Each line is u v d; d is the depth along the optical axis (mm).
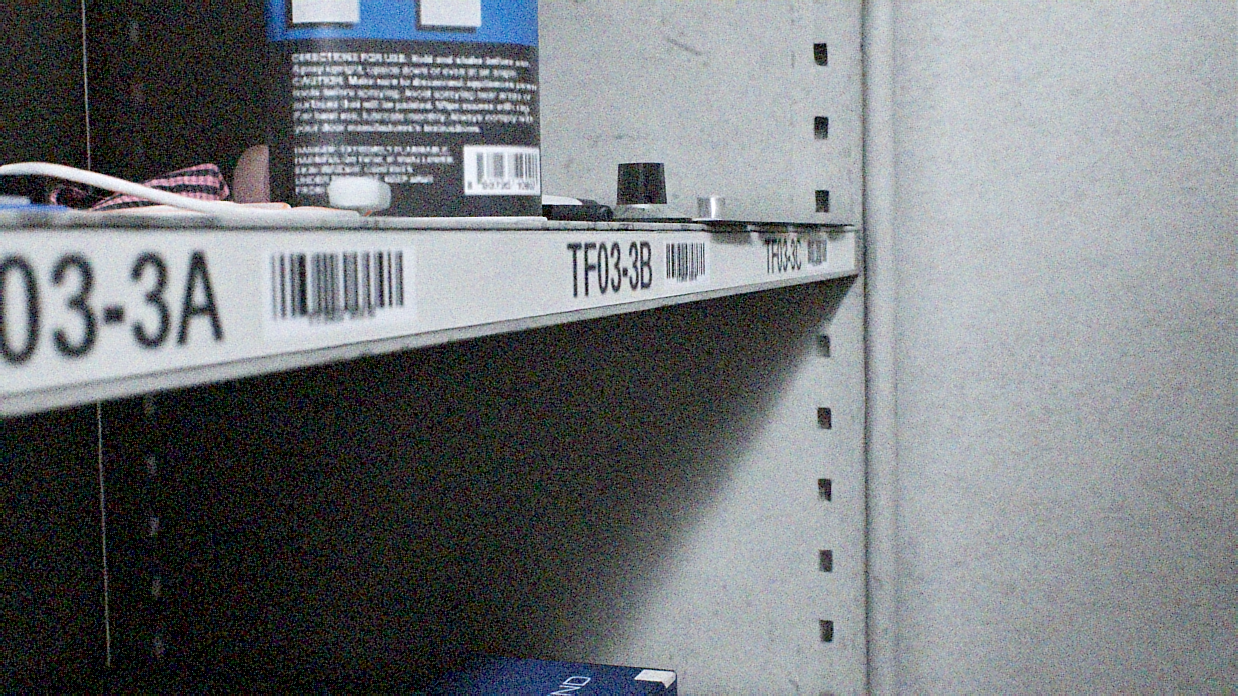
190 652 1192
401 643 1131
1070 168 975
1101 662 989
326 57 508
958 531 1014
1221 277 950
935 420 1014
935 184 1004
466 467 1104
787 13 1006
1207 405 958
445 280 372
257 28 1136
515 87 533
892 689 1006
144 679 1172
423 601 1122
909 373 1017
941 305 1008
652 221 661
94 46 1184
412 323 354
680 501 1052
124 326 250
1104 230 971
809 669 1030
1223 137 945
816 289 1012
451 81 523
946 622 1020
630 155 1048
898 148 1010
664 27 1034
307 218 309
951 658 1021
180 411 1180
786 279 770
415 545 1121
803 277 813
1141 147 961
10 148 1107
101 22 1181
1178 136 953
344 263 323
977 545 1010
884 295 989
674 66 1034
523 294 422
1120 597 983
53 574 1153
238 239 283
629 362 1058
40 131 1138
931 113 1002
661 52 1036
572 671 660
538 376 1081
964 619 1016
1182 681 973
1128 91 961
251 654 1174
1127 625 982
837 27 996
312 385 1141
